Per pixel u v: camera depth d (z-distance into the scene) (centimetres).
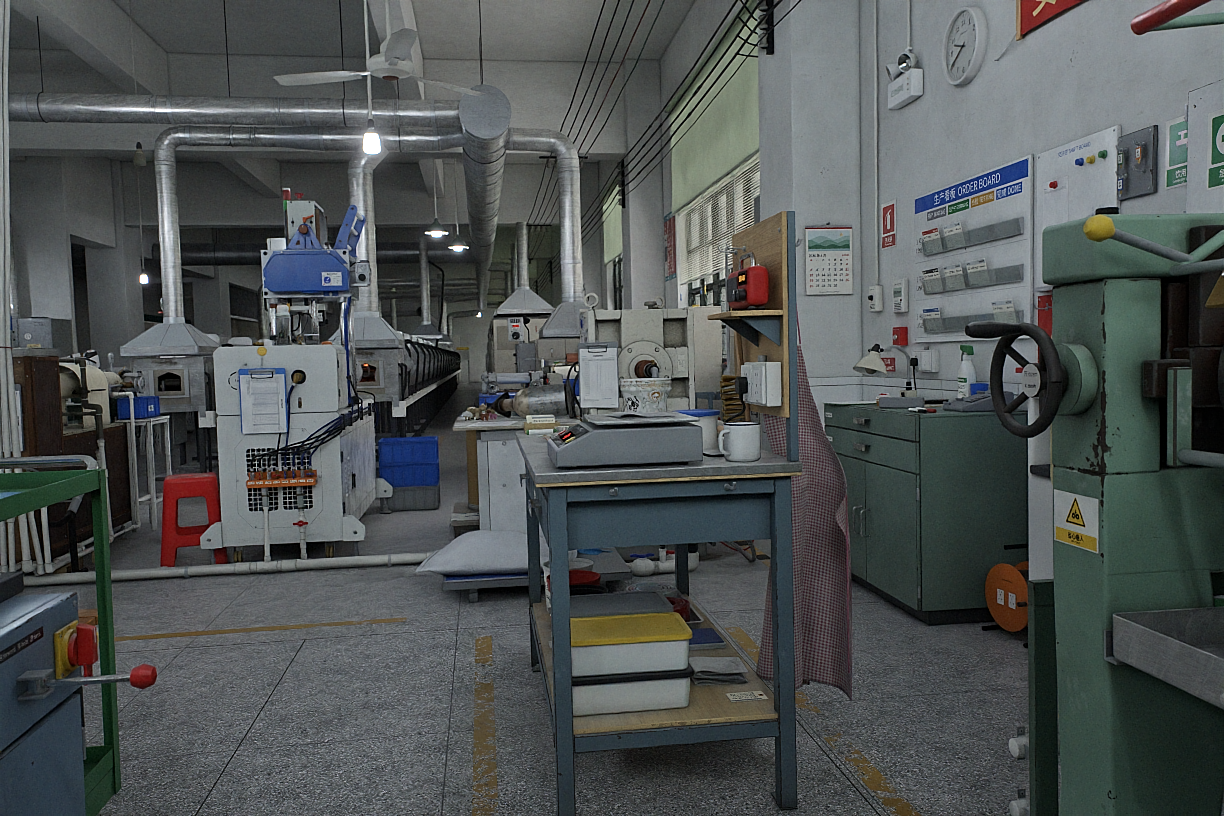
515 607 400.7
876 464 389.7
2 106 444.0
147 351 737.1
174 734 274.2
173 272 761.6
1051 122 343.2
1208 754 133.3
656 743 213.7
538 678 311.8
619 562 436.0
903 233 463.0
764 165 554.3
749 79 699.1
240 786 239.2
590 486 208.6
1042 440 295.6
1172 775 132.7
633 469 207.8
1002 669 309.9
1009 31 368.0
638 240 1046.7
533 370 811.8
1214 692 111.2
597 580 289.4
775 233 216.0
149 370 749.2
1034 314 356.9
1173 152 284.3
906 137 456.8
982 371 394.8
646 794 228.1
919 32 440.8
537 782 236.1
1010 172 366.9
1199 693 113.5
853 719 270.9
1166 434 131.0
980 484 358.0
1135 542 130.2
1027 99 357.4
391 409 784.3
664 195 1040.8
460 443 1184.0
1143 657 122.7
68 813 129.3
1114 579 130.0
